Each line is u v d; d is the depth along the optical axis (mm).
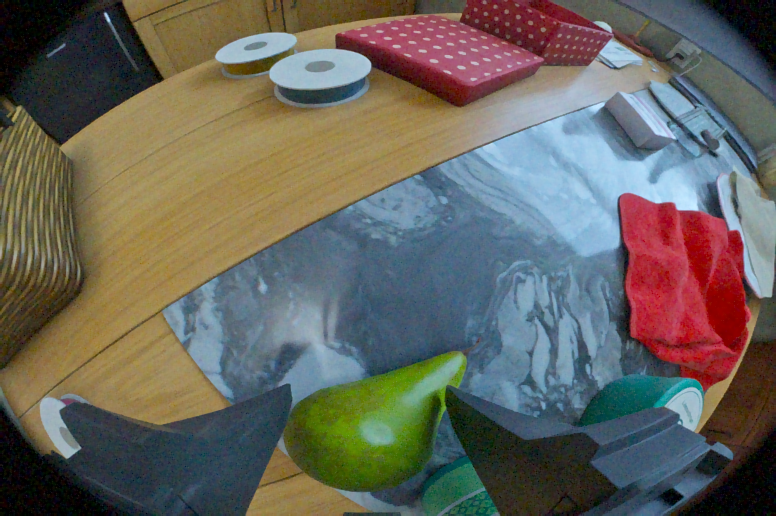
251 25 665
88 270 131
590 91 250
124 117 173
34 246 81
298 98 181
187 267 143
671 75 396
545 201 180
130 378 115
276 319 139
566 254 169
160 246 144
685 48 325
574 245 172
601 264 170
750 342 609
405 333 144
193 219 152
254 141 174
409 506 106
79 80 407
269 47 183
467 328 148
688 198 212
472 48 201
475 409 79
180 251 145
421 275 154
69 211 130
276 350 133
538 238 170
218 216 155
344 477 67
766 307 514
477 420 76
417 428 89
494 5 206
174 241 147
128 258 139
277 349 134
